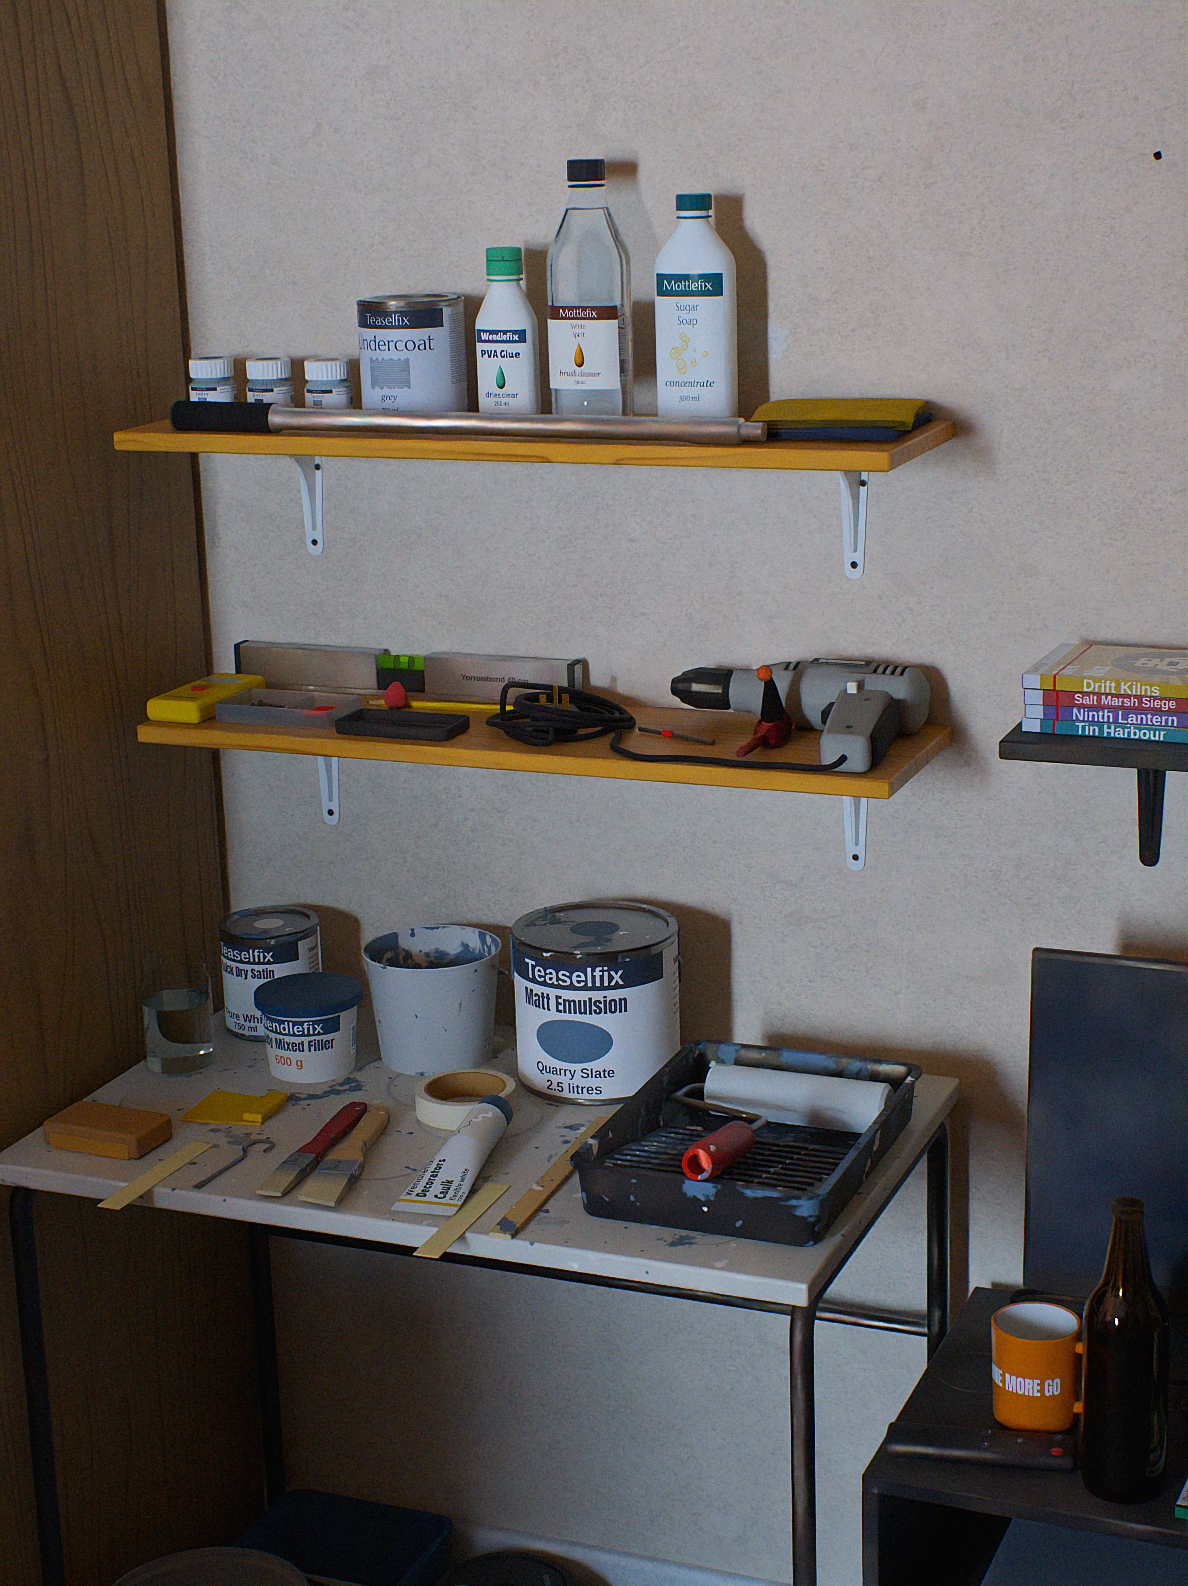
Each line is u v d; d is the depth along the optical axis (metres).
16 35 2.499
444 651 2.800
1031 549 2.528
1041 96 2.416
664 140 2.564
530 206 2.634
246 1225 3.096
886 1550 2.393
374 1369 3.078
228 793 2.951
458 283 2.685
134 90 2.689
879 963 2.699
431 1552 2.981
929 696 2.571
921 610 2.585
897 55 2.457
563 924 2.684
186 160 2.768
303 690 2.842
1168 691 2.330
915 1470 2.361
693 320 2.499
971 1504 2.321
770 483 2.612
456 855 2.859
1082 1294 2.474
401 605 2.806
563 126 2.600
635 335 2.626
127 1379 2.859
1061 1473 2.349
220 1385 3.049
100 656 2.705
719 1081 2.562
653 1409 2.944
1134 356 2.444
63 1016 2.691
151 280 2.743
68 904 2.684
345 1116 2.594
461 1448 3.059
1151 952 2.585
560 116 2.598
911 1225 2.762
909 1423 2.410
